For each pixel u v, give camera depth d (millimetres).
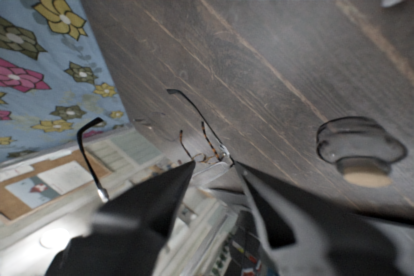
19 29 200
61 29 226
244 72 132
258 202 68
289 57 102
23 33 205
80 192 822
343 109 105
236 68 134
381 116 94
